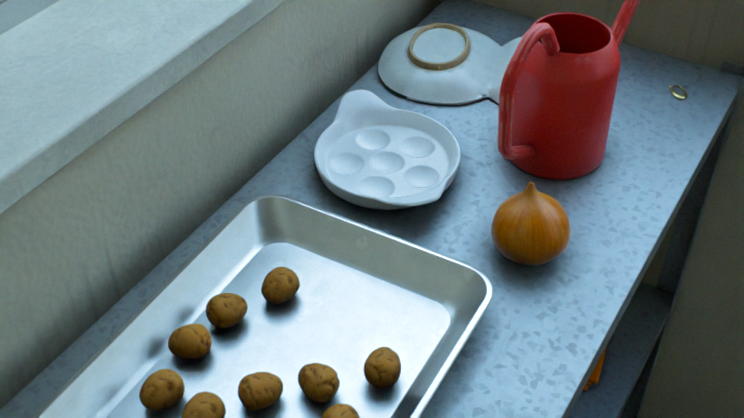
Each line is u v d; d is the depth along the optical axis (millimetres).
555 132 943
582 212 946
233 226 885
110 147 806
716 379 1481
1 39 831
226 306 810
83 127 746
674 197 963
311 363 798
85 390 750
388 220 937
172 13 866
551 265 890
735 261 1331
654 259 1405
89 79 785
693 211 1279
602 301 855
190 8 873
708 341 1444
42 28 846
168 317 818
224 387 779
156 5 877
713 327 1422
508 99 861
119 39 832
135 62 805
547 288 867
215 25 853
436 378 746
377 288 863
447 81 1086
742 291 1355
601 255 900
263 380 749
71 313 839
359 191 954
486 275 832
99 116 758
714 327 1421
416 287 860
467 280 839
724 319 1402
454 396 776
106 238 845
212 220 937
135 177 851
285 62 1008
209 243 862
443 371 751
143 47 822
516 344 817
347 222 883
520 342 819
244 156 1001
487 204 955
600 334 826
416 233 923
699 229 1331
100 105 758
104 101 762
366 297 855
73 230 802
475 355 808
